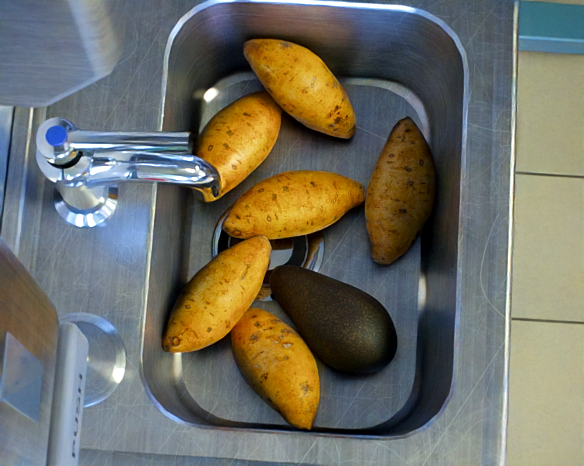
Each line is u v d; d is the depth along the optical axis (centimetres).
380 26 113.6
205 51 116.9
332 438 103.1
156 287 109.0
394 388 116.2
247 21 114.2
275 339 112.3
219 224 119.2
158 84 109.3
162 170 97.6
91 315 104.7
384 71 120.9
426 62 116.7
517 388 191.5
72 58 60.3
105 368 103.5
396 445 103.0
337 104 116.6
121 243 106.5
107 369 103.5
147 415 103.5
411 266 118.5
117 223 106.8
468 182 107.5
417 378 116.3
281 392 110.6
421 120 121.5
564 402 191.0
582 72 201.8
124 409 103.6
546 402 191.0
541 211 197.1
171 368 116.0
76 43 58.6
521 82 201.5
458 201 108.0
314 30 114.9
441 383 108.1
